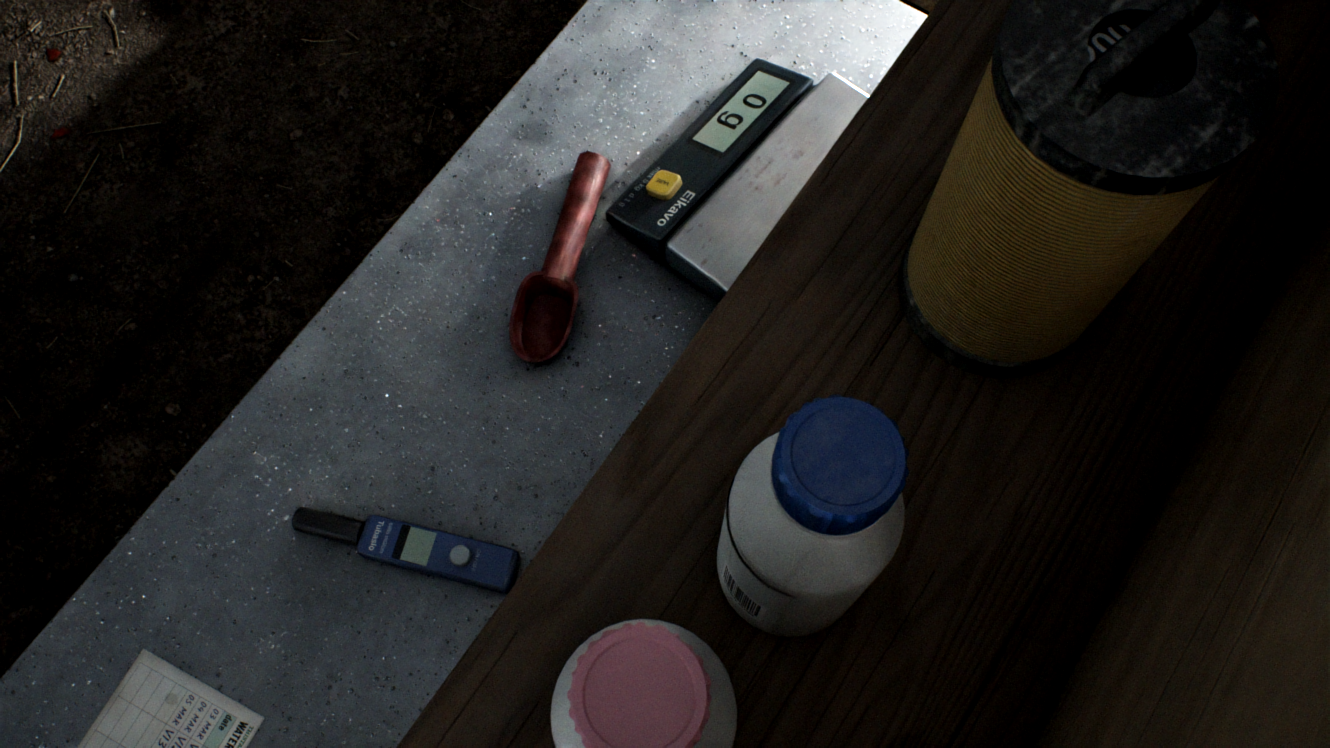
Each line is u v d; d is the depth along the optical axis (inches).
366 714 31.50
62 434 69.89
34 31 81.10
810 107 35.96
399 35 80.75
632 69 39.41
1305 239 19.32
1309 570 10.95
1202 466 16.88
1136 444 18.25
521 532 33.37
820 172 20.16
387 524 32.71
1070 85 13.14
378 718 31.46
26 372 71.46
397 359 35.43
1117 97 13.04
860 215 19.83
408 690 31.73
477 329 35.80
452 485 33.92
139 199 76.04
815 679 16.93
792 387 18.65
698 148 36.66
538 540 33.28
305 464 34.19
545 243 36.91
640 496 17.98
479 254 36.78
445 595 32.70
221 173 76.71
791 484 11.91
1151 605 15.14
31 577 66.65
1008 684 16.88
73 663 32.06
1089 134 12.94
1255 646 11.09
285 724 31.41
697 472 18.13
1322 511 11.52
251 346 71.99
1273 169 20.14
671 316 35.92
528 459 34.20
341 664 32.00
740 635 17.17
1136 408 18.52
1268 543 12.42
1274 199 19.90
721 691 12.83
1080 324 17.16
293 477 34.04
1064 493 17.96
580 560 17.61
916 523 17.80
